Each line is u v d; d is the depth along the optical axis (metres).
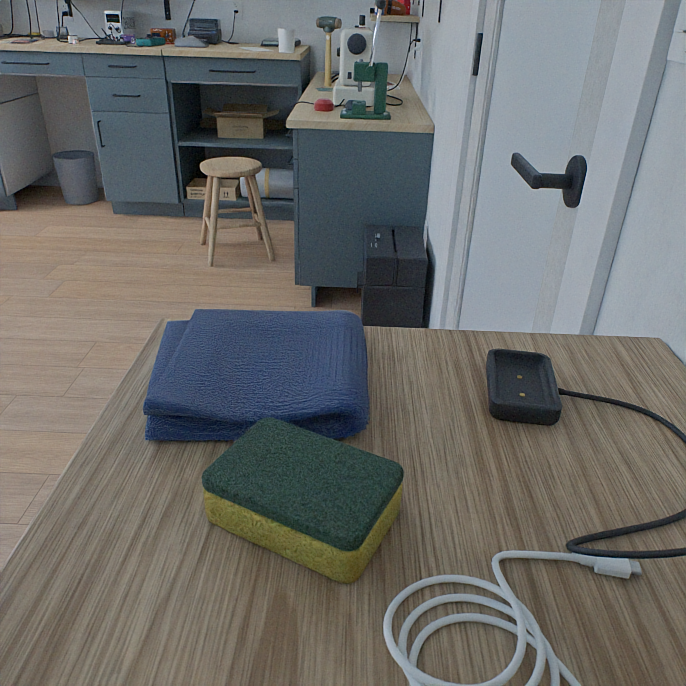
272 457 0.333
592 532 0.335
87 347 2.237
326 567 0.298
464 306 1.563
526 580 0.306
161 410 0.377
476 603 0.293
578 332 0.690
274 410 0.391
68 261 2.936
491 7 1.310
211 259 2.908
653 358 0.502
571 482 0.369
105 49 3.044
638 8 0.572
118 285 2.714
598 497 0.358
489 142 1.343
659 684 0.261
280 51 3.072
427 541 0.326
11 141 3.484
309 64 3.575
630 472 0.378
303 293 2.695
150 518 0.334
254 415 0.387
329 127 2.206
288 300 2.629
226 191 3.451
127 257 3.001
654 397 0.452
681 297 0.509
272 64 3.075
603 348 0.514
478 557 0.317
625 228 0.619
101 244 3.144
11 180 3.499
